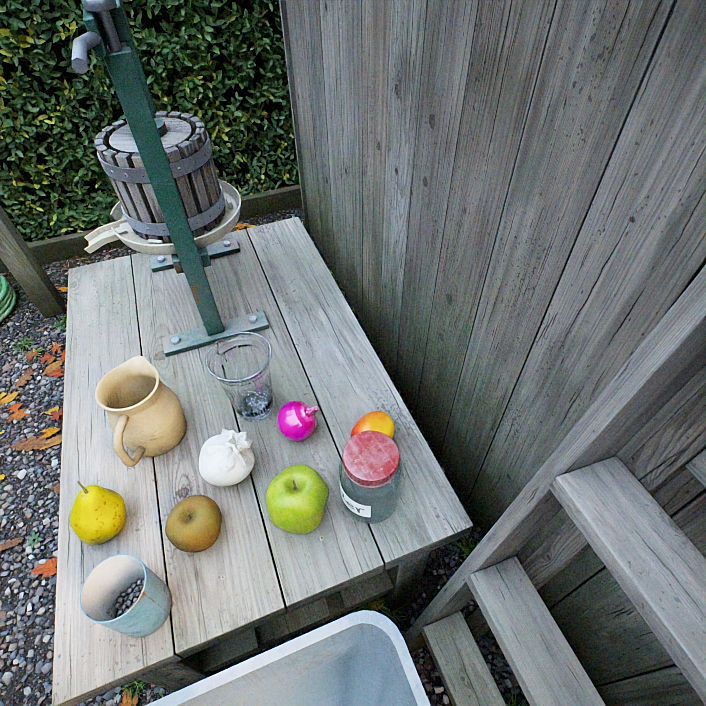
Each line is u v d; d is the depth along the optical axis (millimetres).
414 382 1271
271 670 521
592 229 534
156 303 952
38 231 1928
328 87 1238
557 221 582
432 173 845
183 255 730
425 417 1268
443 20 683
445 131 764
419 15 738
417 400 1293
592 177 513
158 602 535
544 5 507
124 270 1028
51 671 969
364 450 574
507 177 649
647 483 434
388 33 850
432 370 1121
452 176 784
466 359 932
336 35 1083
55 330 1642
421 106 813
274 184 2179
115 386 677
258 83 1858
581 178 527
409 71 817
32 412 1407
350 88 1096
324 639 518
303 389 798
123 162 673
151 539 632
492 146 661
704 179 402
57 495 1228
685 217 427
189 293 971
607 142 482
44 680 961
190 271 755
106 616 534
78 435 745
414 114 844
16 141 1667
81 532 589
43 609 1046
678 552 367
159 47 1646
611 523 378
